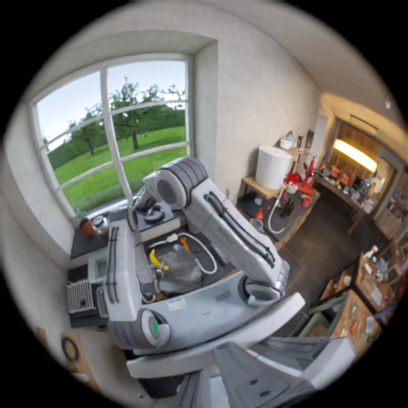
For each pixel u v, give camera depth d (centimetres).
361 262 61.4
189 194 22.2
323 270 140.6
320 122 200.5
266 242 24.8
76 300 42.1
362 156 125.4
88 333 38.7
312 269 147.3
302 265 156.6
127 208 35.1
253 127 90.4
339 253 156.1
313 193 157.0
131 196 104.3
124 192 98.3
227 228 22.5
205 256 89.7
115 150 75.4
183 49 44.6
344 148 163.4
